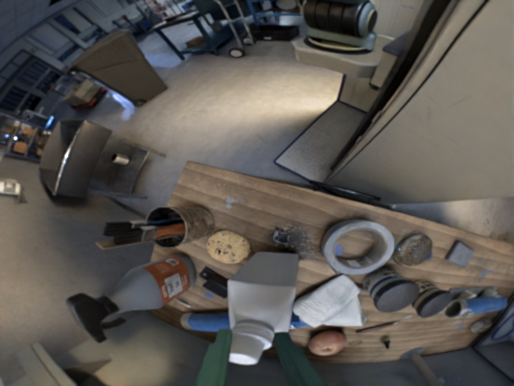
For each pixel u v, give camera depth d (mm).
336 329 252
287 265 221
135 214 1275
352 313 232
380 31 330
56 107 2780
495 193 136
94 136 713
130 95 1361
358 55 222
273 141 1294
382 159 311
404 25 224
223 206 331
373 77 221
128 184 1197
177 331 283
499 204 870
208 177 345
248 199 326
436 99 109
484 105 66
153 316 312
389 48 133
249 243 313
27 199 440
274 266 216
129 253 657
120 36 508
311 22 163
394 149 252
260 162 1282
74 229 574
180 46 1893
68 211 702
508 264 172
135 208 1398
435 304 155
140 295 169
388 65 172
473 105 78
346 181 615
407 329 213
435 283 235
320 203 306
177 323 302
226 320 245
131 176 1204
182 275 269
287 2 958
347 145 604
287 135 1286
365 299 260
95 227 730
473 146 121
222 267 312
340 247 287
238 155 1316
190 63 1669
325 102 1288
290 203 314
